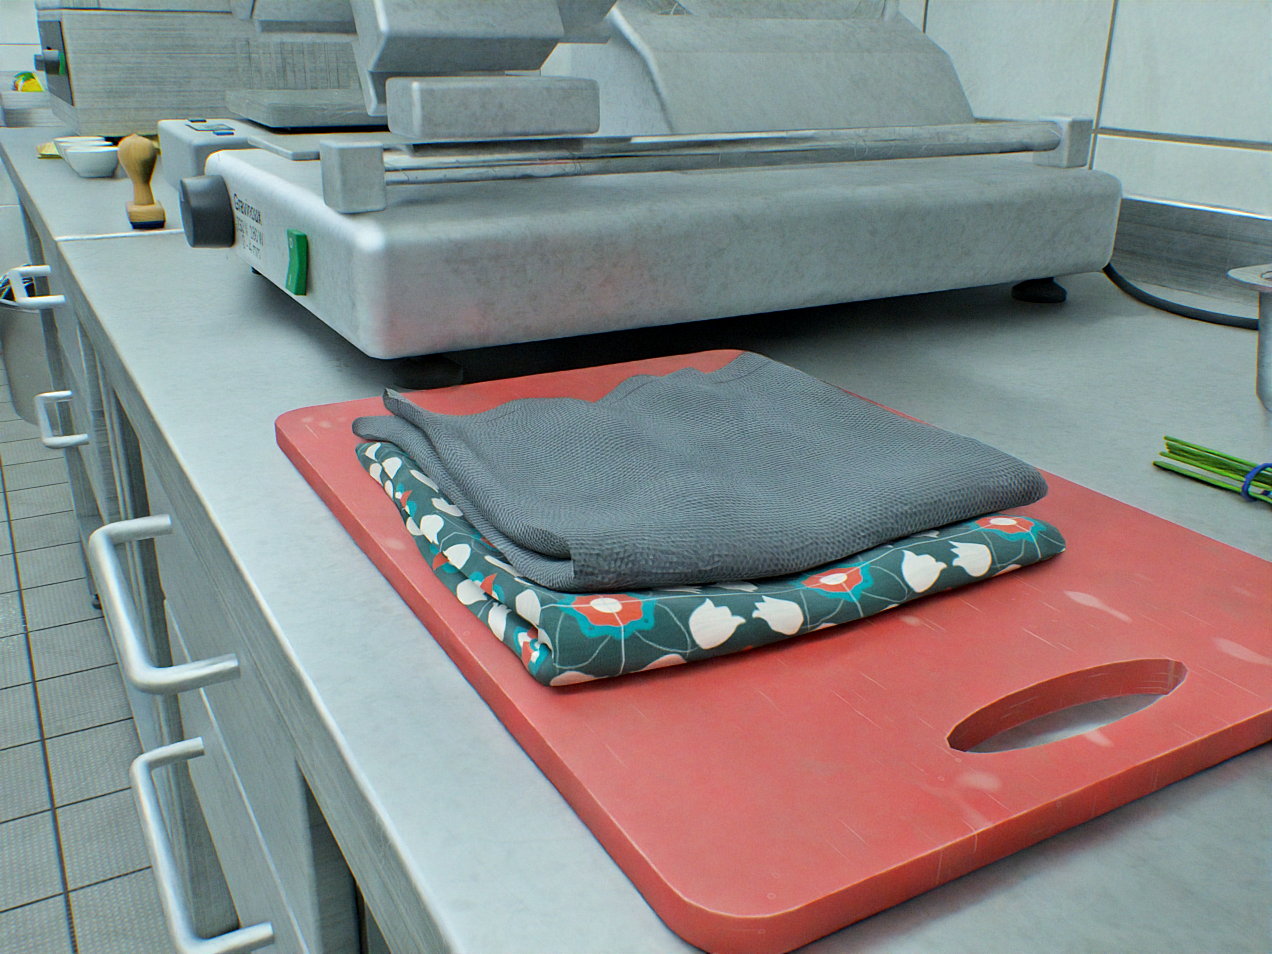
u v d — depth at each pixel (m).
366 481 0.430
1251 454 0.502
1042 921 0.236
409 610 0.359
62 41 1.566
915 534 0.364
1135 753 0.273
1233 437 0.523
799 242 0.644
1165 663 0.315
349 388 0.578
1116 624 0.333
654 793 0.256
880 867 0.235
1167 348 0.671
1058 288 0.784
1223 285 0.794
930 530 0.368
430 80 0.547
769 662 0.310
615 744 0.274
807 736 0.278
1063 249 0.750
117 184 1.295
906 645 0.320
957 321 0.728
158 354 0.632
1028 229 0.728
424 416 0.400
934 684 0.301
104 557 0.606
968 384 0.597
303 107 1.100
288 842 0.471
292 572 0.383
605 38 0.758
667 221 0.600
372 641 0.340
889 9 0.870
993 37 0.955
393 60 0.591
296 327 0.693
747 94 0.756
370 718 0.303
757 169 0.739
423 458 0.396
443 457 0.382
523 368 0.615
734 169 0.731
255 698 0.484
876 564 0.338
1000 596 0.348
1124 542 0.387
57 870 1.565
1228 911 0.240
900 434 0.422
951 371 0.620
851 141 0.689
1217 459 0.467
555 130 0.582
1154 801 0.274
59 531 2.607
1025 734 0.299
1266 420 0.547
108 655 2.099
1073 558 0.374
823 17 0.838
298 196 0.624
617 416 0.416
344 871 0.450
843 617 0.321
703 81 0.744
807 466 0.395
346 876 0.451
